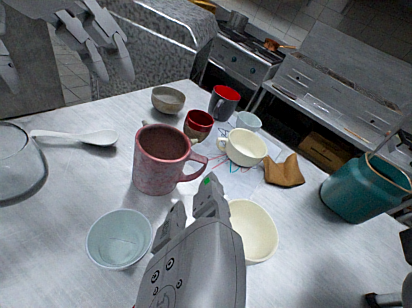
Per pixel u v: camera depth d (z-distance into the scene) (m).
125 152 0.400
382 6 1.623
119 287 0.251
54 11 0.208
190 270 0.110
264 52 1.865
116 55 0.246
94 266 0.257
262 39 2.126
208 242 0.121
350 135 1.500
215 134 0.549
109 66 1.178
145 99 0.551
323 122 1.542
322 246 0.409
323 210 0.488
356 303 0.350
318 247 0.404
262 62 1.564
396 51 1.686
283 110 2.399
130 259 0.256
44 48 1.172
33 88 1.250
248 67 1.667
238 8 2.163
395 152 1.483
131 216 0.267
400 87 1.744
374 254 0.446
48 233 0.264
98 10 0.214
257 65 1.620
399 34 1.639
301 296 0.323
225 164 0.478
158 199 0.354
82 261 0.256
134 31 1.025
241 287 0.110
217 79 2.529
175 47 1.039
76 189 0.316
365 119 1.491
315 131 1.973
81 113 0.432
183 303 0.097
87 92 1.867
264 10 2.043
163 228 0.200
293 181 0.498
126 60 0.251
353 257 0.418
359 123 1.526
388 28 1.655
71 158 0.350
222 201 0.176
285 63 1.613
